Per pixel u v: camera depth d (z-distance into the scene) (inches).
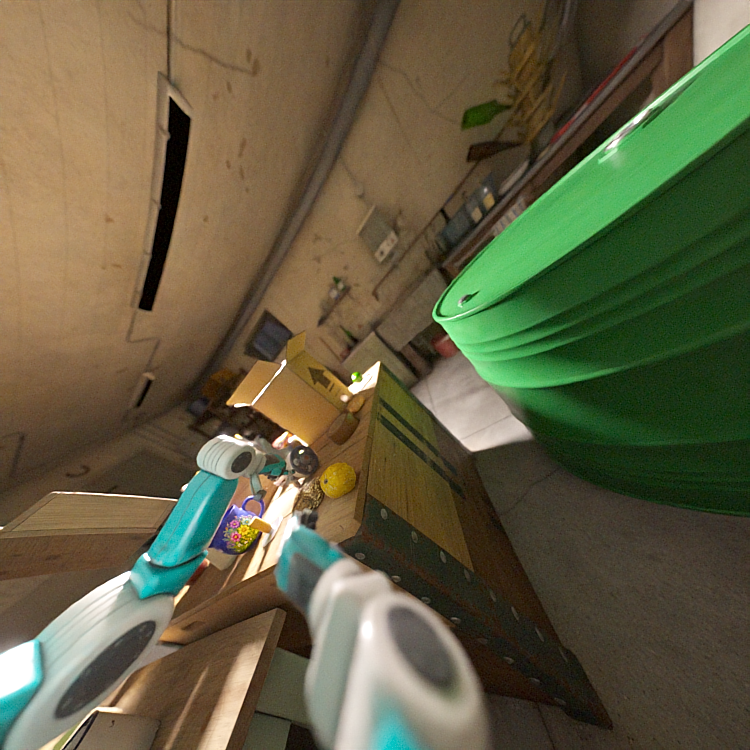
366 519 14.73
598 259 15.23
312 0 54.86
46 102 36.76
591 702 23.32
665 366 18.41
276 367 27.95
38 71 35.39
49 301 51.31
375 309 101.78
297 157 73.76
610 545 28.76
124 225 49.93
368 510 15.34
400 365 92.74
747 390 18.82
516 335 20.21
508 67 68.09
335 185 81.58
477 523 28.60
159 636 11.65
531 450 41.38
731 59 18.45
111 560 25.76
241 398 30.26
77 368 67.87
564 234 17.94
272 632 17.38
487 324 20.91
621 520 29.43
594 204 17.84
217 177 57.18
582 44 66.00
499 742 27.08
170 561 11.54
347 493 16.71
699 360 17.91
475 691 4.08
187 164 51.01
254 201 70.37
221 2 43.72
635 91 62.50
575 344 18.80
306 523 9.39
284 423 34.10
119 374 81.06
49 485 99.65
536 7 64.87
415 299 77.13
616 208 15.33
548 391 23.33
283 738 17.13
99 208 45.89
